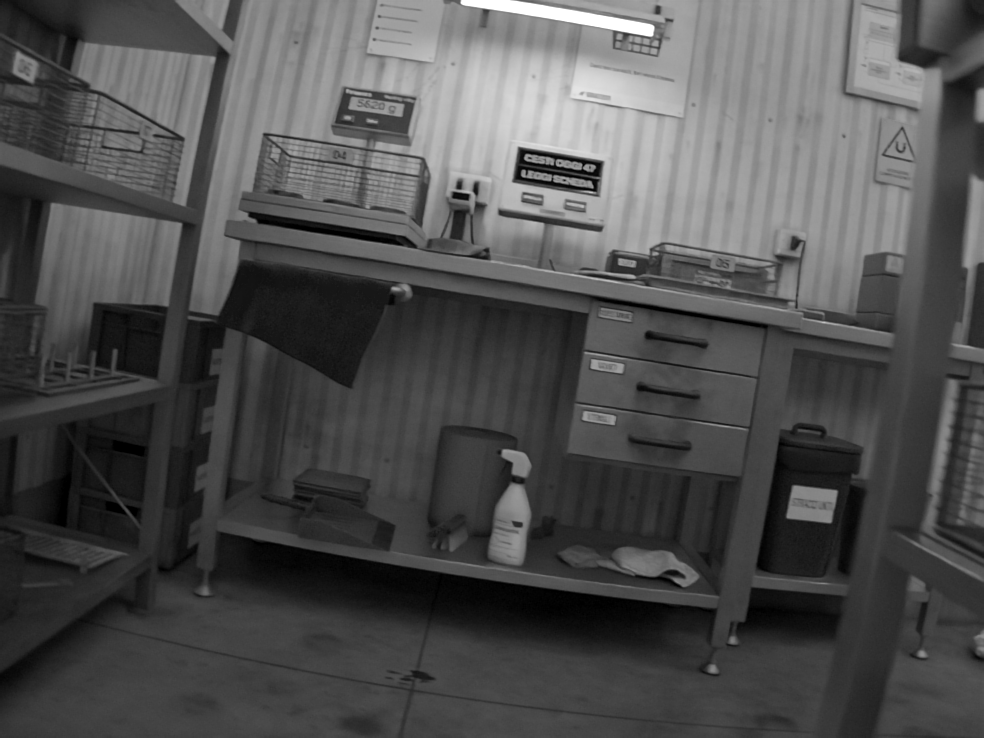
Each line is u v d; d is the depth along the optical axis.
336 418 2.412
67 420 1.236
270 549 2.280
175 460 1.928
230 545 2.239
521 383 2.446
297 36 2.435
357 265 1.864
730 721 1.625
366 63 2.444
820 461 2.131
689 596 1.880
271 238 1.811
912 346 0.743
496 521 1.909
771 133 2.496
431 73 2.445
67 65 1.677
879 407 2.495
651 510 2.449
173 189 1.647
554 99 2.460
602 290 1.843
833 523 2.154
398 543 1.927
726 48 2.488
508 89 2.455
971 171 0.749
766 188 2.492
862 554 0.764
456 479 2.107
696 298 1.852
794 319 1.862
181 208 1.588
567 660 1.856
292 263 1.857
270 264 1.765
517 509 1.894
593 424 1.877
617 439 1.879
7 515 1.669
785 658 2.039
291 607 1.882
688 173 2.481
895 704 1.786
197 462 2.075
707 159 2.478
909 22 0.766
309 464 2.413
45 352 1.855
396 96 2.244
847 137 2.507
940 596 2.126
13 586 1.191
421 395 2.425
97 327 1.924
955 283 0.746
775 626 2.297
